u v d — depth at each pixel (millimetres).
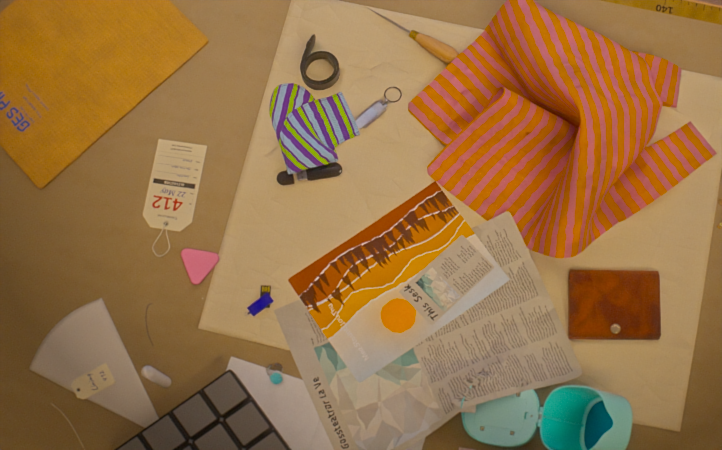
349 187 1467
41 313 1401
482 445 1345
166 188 1464
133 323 1398
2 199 1457
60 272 1421
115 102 1505
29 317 1398
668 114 1506
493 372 1349
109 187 1465
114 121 1495
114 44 1536
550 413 1332
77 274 1421
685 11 1563
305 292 1414
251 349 1388
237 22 1554
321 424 1353
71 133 1488
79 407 1357
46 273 1420
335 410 1359
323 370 1377
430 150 1486
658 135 1495
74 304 1406
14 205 1454
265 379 1373
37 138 1485
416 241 1438
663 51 1541
